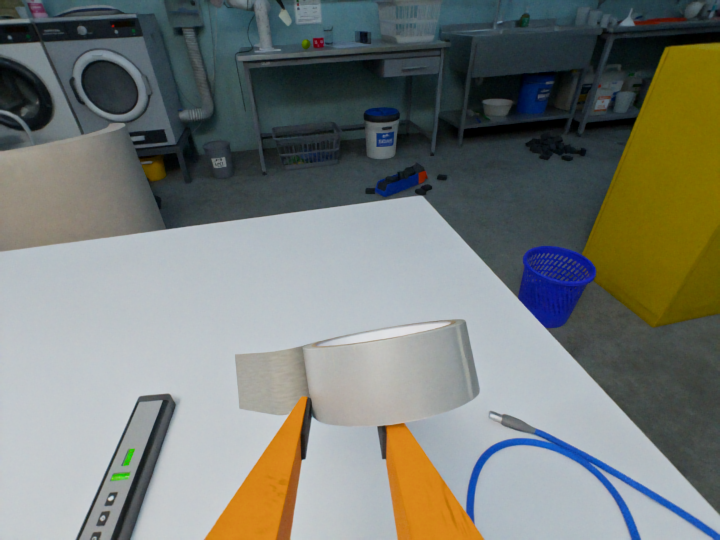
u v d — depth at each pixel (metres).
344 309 0.608
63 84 2.473
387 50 2.729
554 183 2.731
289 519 0.128
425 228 0.814
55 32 2.312
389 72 2.845
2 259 0.777
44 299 0.660
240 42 3.139
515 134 3.738
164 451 0.423
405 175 2.617
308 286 0.661
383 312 0.598
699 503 0.359
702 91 1.218
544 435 0.411
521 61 3.126
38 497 0.387
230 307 0.623
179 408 0.468
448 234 0.789
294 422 0.167
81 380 0.510
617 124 3.884
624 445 0.408
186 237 0.822
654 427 1.178
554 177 2.820
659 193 1.408
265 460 0.139
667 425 1.181
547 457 0.401
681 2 3.744
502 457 0.402
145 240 0.819
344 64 3.405
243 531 0.106
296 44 3.177
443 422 0.438
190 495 0.383
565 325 1.555
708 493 1.018
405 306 0.608
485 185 2.749
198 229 0.851
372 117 3.087
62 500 0.384
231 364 0.523
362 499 0.374
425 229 0.810
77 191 1.446
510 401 0.458
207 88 3.162
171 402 0.460
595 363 1.390
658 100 1.359
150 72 2.538
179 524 0.362
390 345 0.162
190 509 0.372
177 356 0.539
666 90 1.327
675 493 0.367
